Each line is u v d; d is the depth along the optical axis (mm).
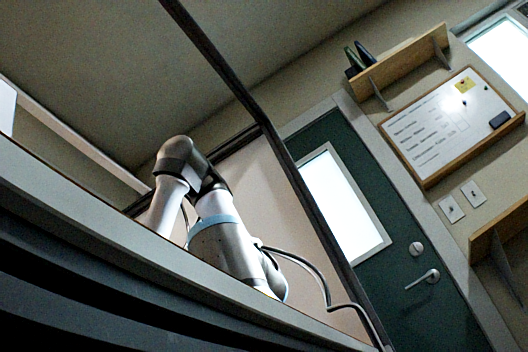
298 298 1178
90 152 1336
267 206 1369
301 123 2205
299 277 1208
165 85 2279
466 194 1645
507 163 1614
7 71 1807
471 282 1471
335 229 1885
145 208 1586
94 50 1945
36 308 122
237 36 2207
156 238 216
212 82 2383
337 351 476
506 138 1661
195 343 207
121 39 1962
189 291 230
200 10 2008
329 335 441
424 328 1494
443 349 1419
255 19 2163
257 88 2492
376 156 1919
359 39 2311
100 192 2155
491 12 2051
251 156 1494
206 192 784
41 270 143
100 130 2331
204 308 241
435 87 1926
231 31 2170
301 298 1174
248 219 1378
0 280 114
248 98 1366
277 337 323
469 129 1754
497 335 1328
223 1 2014
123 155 2541
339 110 2158
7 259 131
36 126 1894
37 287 129
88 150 1326
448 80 1911
